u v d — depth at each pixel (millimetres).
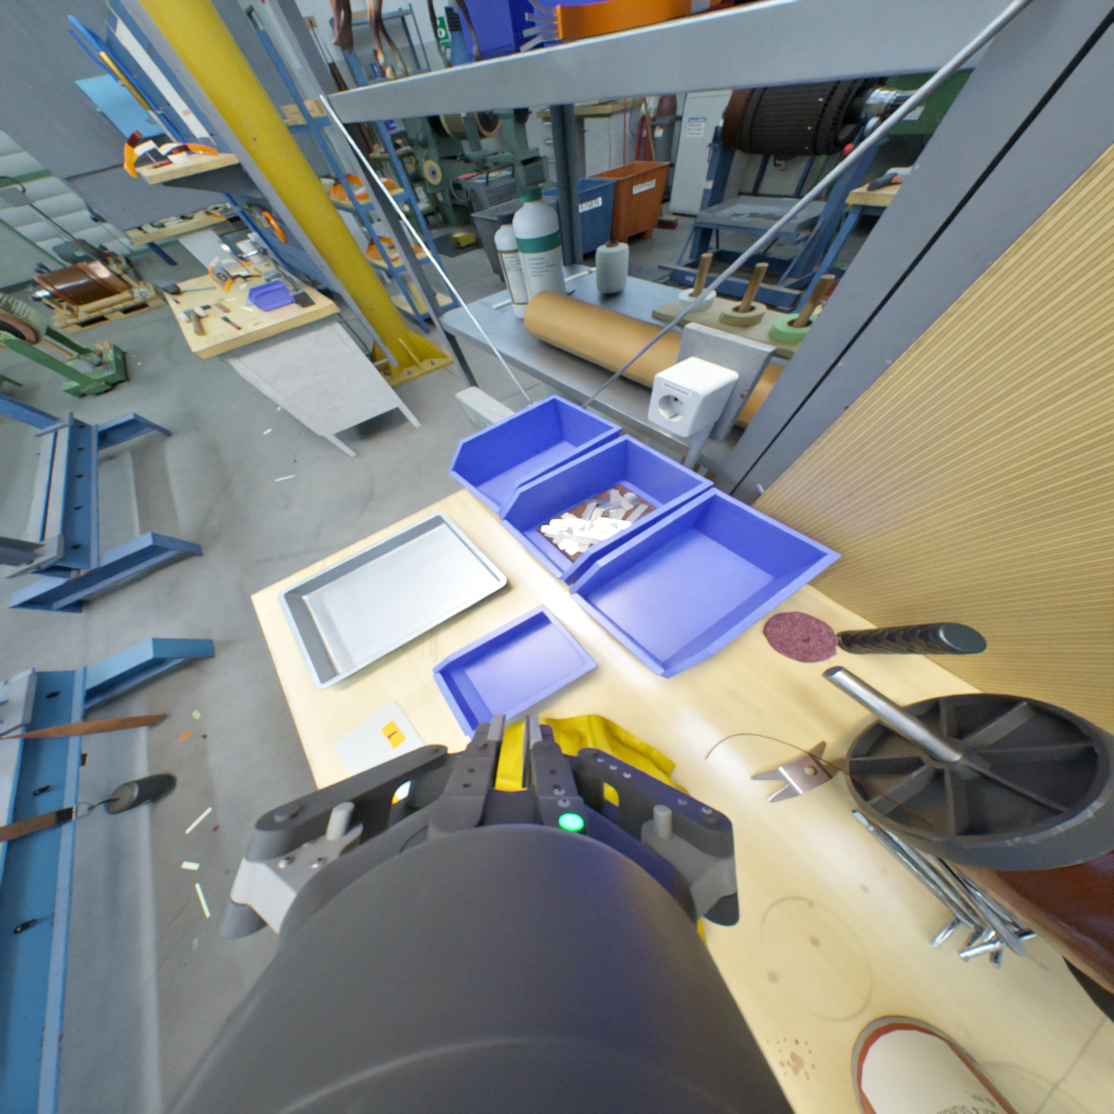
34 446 2511
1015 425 177
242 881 73
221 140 940
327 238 1679
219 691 1259
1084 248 128
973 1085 202
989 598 258
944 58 152
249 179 1024
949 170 169
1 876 761
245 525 1746
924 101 2079
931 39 151
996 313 154
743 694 362
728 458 441
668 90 226
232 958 857
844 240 1431
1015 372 164
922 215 186
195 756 1141
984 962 247
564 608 442
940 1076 205
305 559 1567
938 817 199
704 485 381
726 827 87
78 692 1107
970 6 140
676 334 485
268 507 1802
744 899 279
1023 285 144
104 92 1912
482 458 529
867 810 222
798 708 348
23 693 987
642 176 2792
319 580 492
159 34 789
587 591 415
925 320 215
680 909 51
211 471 2051
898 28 154
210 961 859
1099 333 139
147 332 3629
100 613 1540
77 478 1738
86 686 1124
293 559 1576
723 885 81
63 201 5144
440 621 419
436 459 1850
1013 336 156
